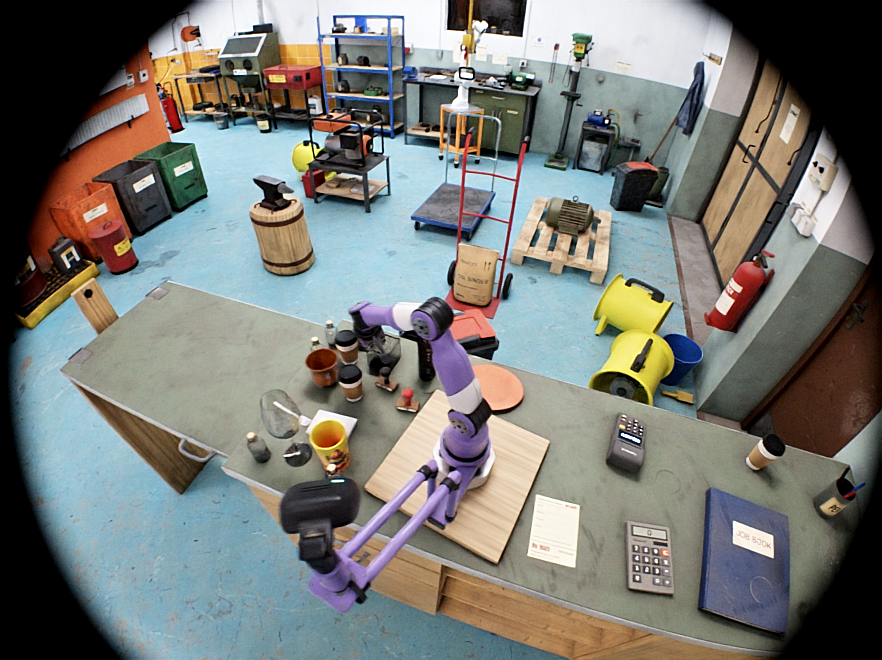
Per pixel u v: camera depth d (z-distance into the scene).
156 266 3.147
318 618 1.493
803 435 1.705
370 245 3.477
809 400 1.727
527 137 2.256
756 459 0.962
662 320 2.656
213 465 1.931
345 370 1.030
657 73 4.338
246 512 1.777
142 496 1.777
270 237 2.842
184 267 3.144
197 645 1.368
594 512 0.900
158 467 1.625
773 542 0.822
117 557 1.559
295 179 4.476
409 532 0.542
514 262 3.369
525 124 4.781
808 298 1.636
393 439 1.013
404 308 0.705
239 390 1.109
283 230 2.816
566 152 5.410
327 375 1.049
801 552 0.824
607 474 0.971
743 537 0.833
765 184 2.790
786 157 2.483
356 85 5.668
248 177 4.511
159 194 3.525
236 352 1.213
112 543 1.599
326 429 0.915
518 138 4.920
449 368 0.703
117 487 1.793
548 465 0.982
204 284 2.985
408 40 5.004
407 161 4.998
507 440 1.007
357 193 3.909
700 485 0.955
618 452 0.955
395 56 5.207
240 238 3.490
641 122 4.800
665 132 4.775
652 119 4.727
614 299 2.542
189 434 0.996
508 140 4.979
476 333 1.976
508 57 4.793
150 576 1.527
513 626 1.432
